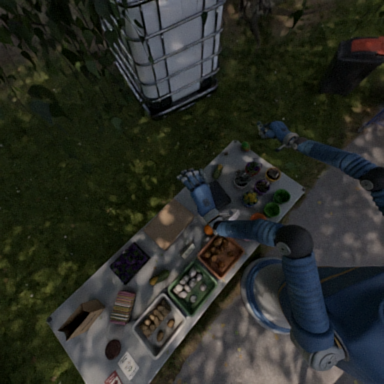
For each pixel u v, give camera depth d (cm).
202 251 140.9
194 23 200.9
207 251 142.0
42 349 190.6
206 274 137.4
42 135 269.9
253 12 320.1
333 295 88.0
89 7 61.4
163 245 137.1
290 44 313.4
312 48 308.7
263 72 297.8
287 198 152.2
